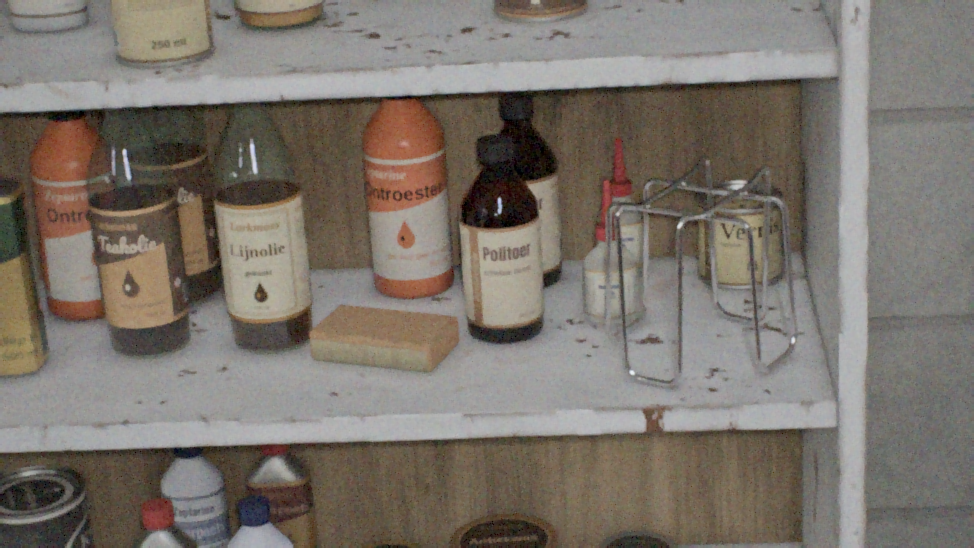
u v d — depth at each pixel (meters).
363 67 1.494
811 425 1.579
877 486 1.960
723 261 1.781
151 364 1.715
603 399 1.600
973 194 1.845
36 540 1.879
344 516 1.991
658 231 1.863
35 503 1.900
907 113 1.822
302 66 1.506
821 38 1.491
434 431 1.598
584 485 1.965
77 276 1.790
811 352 1.657
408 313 1.716
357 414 1.601
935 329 1.896
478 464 1.962
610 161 1.840
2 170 1.875
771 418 1.579
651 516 1.973
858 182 1.499
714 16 1.565
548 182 1.781
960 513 1.969
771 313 1.735
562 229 1.867
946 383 1.916
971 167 1.835
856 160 1.493
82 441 1.618
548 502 1.974
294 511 1.934
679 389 1.608
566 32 1.548
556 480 1.964
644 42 1.510
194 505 1.933
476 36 1.553
